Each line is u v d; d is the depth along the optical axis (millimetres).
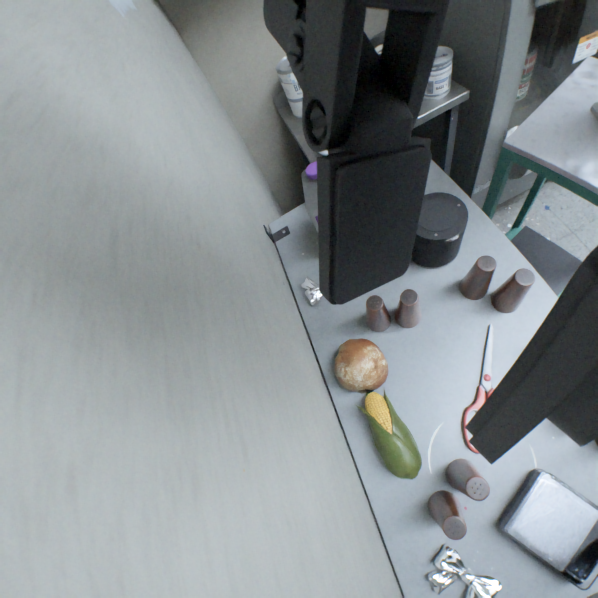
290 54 59
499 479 358
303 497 229
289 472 228
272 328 375
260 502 171
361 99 53
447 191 573
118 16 325
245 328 286
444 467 395
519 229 1085
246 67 1035
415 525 379
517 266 459
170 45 609
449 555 333
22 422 74
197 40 906
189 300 207
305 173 531
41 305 97
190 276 225
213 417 169
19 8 131
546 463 339
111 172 179
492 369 418
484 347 436
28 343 87
